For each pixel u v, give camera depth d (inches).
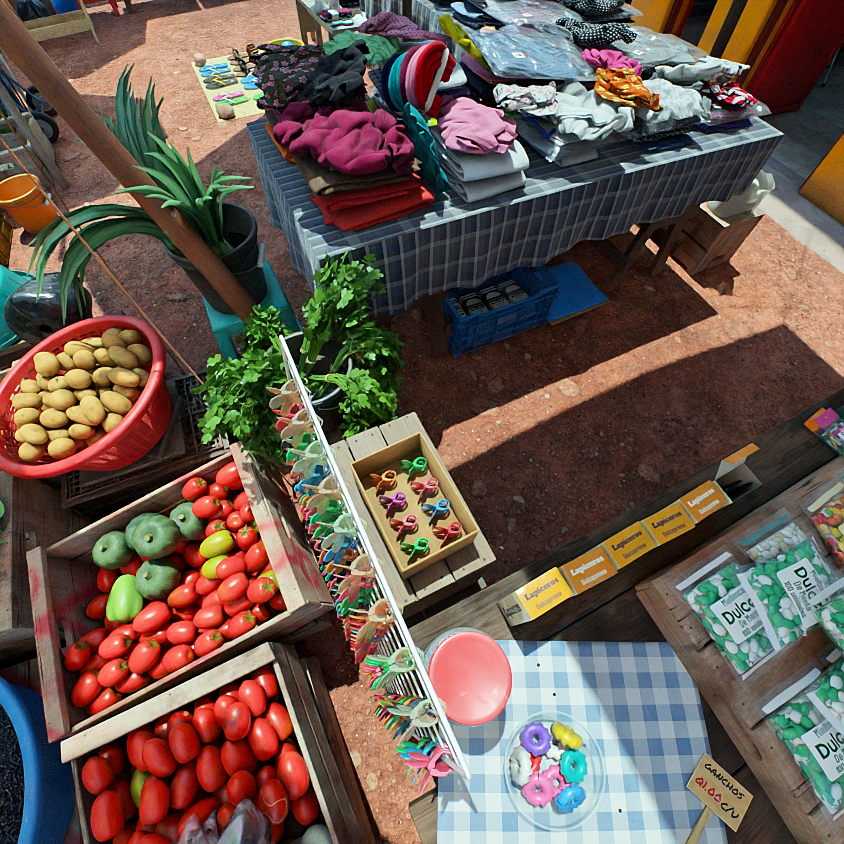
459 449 65.81
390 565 30.65
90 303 53.41
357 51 42.19
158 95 120.15
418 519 32.16
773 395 72.19
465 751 25.11
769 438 36.25
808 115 126.22
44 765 33.96
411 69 42.80
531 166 52.90
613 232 60.28
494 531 59.56
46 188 96.51
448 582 30.15
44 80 28.94
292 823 35.90
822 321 81.45
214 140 107.78
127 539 41.24
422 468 33.34
